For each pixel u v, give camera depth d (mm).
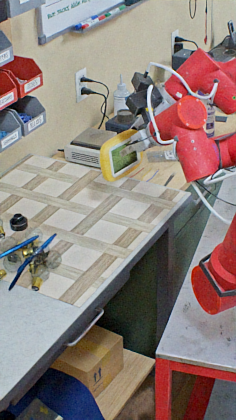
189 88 1758
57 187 2012
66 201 1941
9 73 1778
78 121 2447
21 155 2186
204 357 1519
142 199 1936
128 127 2384
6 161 2122
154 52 2853
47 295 1579
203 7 3202
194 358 1518
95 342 2218
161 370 1563
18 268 1641
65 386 2150
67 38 2252
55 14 2139
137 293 2381
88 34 2361
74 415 2044
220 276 1420
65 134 2391
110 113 2643
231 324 1611
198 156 1523
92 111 2518
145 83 1742
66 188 2005
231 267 1398
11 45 1709
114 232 1796
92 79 2461
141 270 2317
